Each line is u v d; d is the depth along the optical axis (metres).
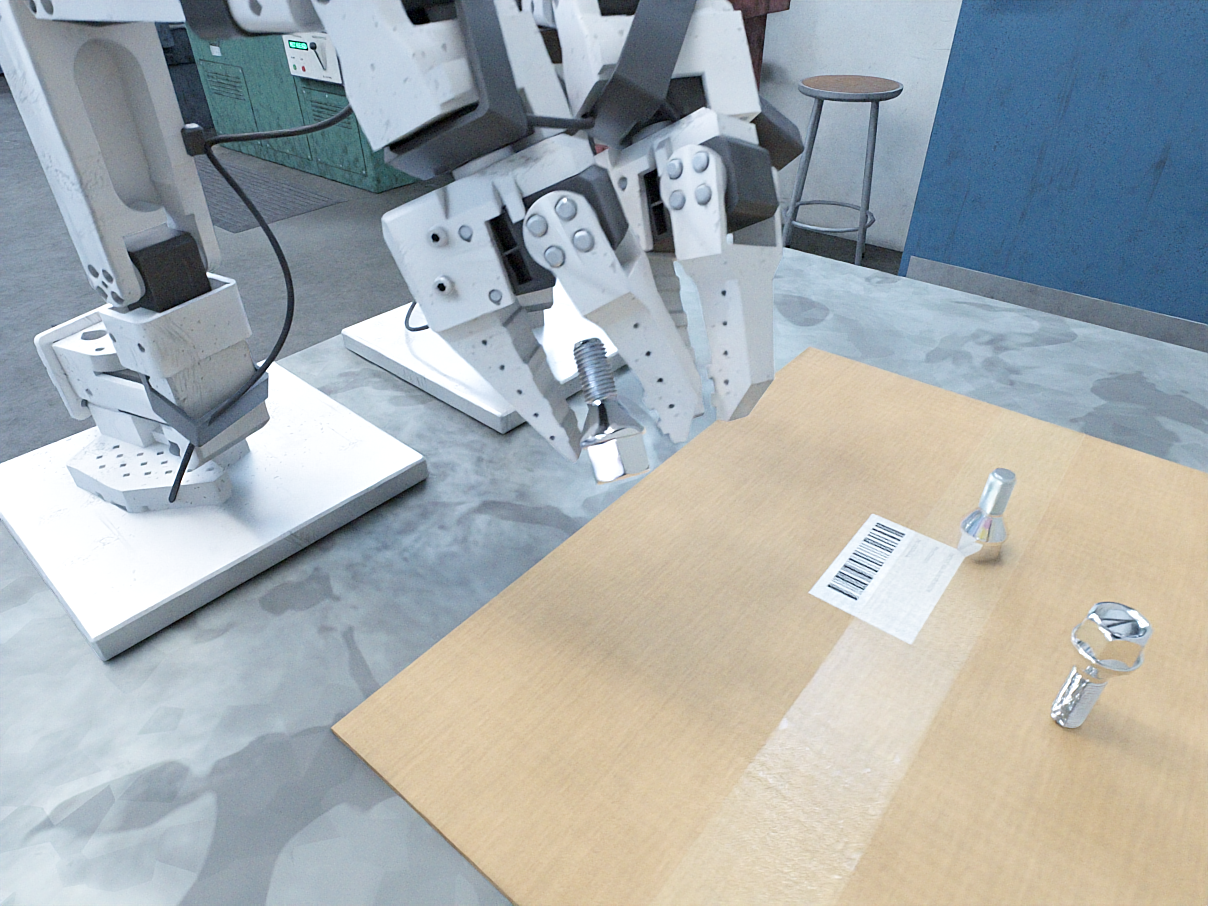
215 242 0.356
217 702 0.321
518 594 0.364
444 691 0.319
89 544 0.379
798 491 0.426
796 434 0.472
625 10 0.264
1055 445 0.460
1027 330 0.594
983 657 0.331
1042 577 0.370
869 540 0.392
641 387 0.529
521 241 0.226
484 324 0.243
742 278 0.249
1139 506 0.412
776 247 0.267
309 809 0.282
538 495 0.432
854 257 3.048
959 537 0.383
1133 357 0.557
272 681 0.329
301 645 0.345
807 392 0.513
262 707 0.319
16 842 0.273
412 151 0.215
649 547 0.390
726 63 0.261
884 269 2.945
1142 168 1.878
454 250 0.227
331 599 0.368
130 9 0.233
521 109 0.208
